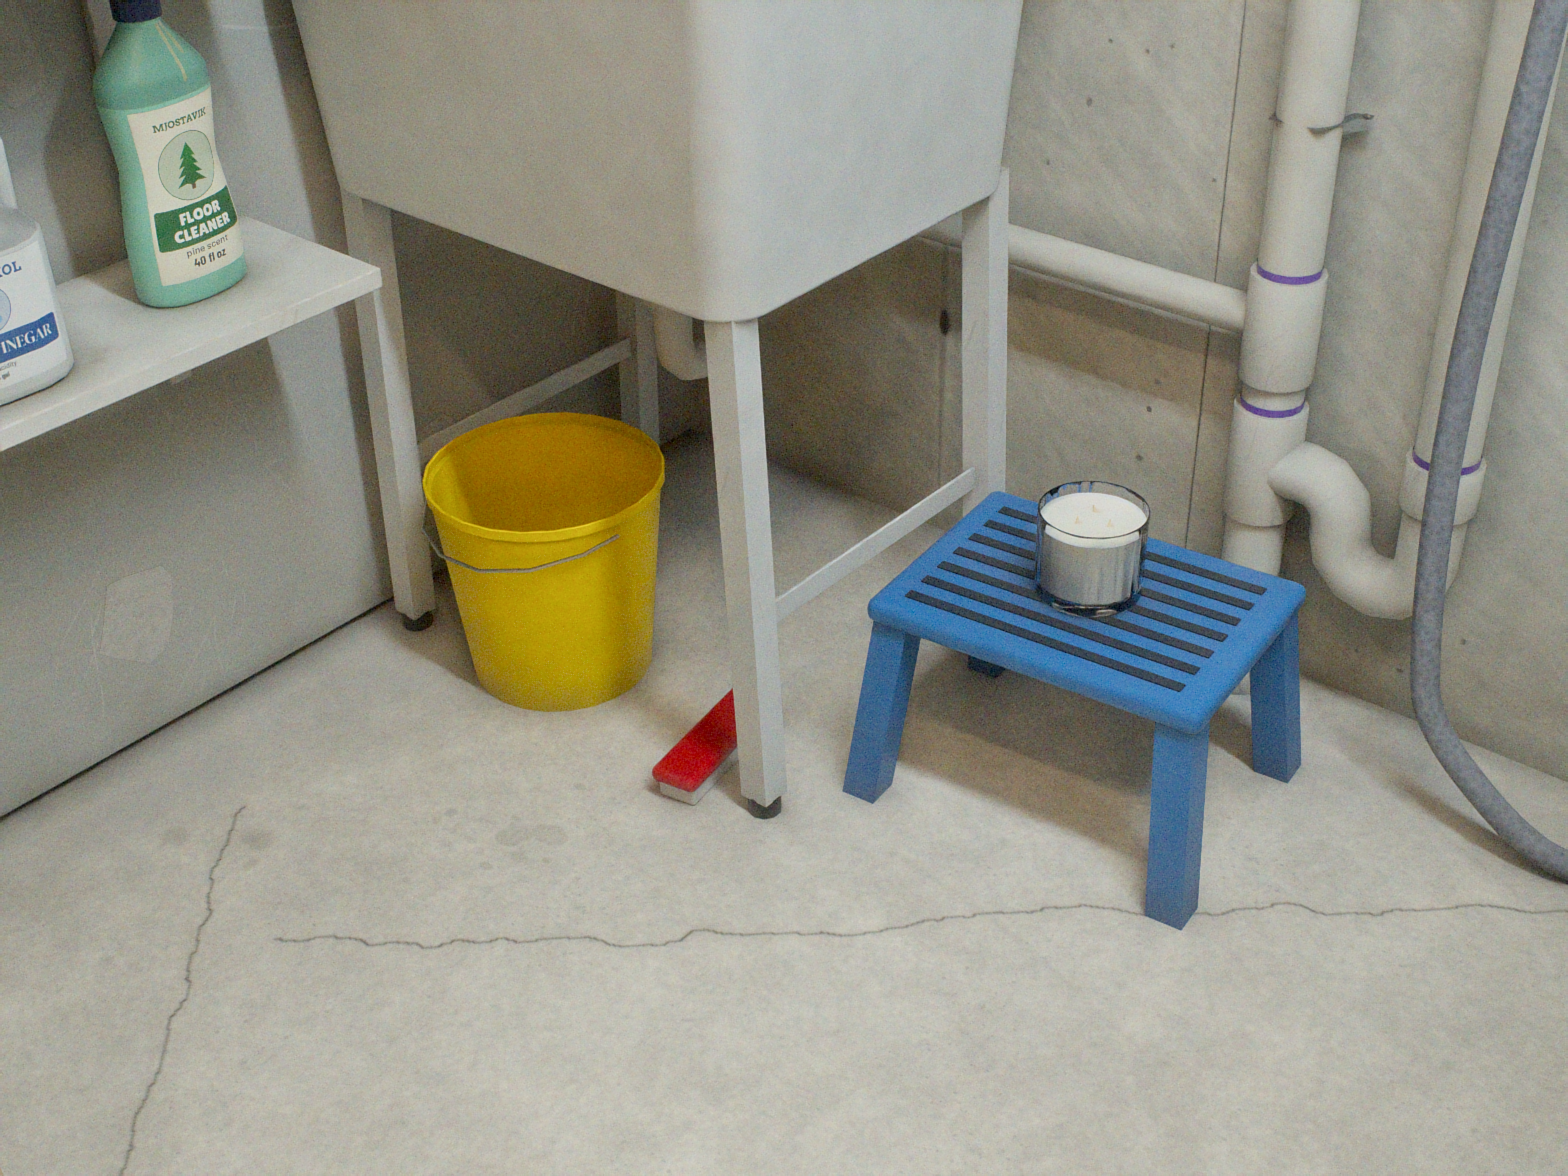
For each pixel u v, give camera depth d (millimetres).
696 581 2264
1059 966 1729
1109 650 1743
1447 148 1718
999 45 1739
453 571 2006
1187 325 1982
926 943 1757
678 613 2209
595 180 1621
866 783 1916
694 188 1546
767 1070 1635
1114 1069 1627
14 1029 1695
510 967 1744
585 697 2055
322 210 1961
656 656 2140
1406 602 1868
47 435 1807
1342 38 1675
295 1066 1651
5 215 1517
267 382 1983
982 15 1698
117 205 1779
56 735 1934
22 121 1680
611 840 1885
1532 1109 1581
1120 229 1984
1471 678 1945
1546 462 1788
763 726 1842
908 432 2311
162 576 1966
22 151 1689
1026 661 1741
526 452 2121
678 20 1464
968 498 2047
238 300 1706
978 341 1941
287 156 1905
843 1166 1549
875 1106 1600
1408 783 1929
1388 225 1788
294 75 1879
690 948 1759
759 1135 1577
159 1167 1564
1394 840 1859
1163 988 1704
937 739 2005
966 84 1723
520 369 2262
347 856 1874
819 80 1556
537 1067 1644
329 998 1717
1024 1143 1564
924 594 1823
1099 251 1958
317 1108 1612
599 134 1589
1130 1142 1563
